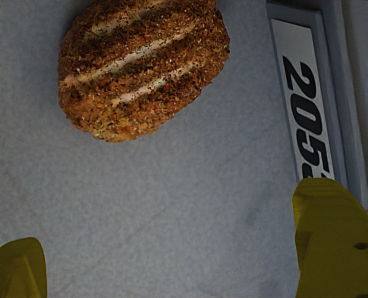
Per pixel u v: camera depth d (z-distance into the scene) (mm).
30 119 191
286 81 194
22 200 195
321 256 96
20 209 196
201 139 206
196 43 180
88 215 202
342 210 104
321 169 189
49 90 190
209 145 208
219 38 183
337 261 94
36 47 187
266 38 205
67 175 197
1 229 195
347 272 92
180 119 203
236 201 214
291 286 228
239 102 207
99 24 174
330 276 92
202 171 209
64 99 176
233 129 209
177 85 182
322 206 106
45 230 199
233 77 205
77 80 176
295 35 180
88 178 199
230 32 201
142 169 203
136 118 182
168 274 214
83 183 199
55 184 197
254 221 218
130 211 205
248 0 200
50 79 190
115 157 200
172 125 203
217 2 198
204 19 179
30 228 198
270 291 226
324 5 166
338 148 178
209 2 181
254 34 203
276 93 210
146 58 177
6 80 186
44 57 188
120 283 210
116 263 208
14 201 195
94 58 172
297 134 197
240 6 200
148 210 207
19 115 190
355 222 101
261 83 208
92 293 208
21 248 114
